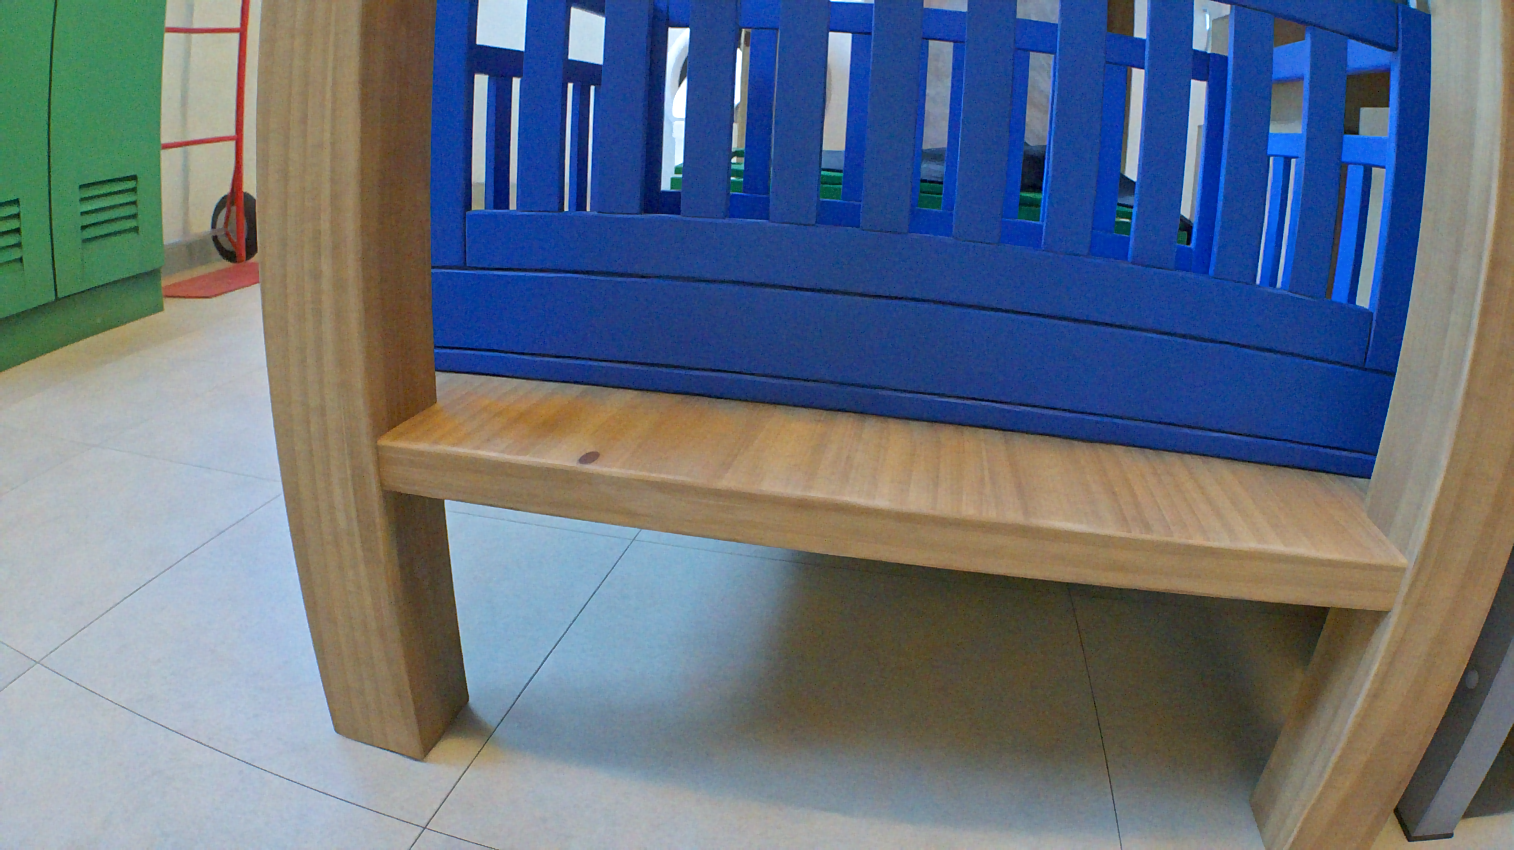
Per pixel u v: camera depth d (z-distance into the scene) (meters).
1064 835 0.390
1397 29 0.293
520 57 0.484
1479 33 0.214
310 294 0.335
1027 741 0.463
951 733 0.471
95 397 0.948
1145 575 0.311
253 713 0.433
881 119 0.369
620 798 0.411
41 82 0.985
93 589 0.525
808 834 0.394
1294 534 0.308
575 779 0.421
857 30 0.654
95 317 1.272
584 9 0.566
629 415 0.400
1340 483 0.366
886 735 0.469
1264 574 0.301
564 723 0.464
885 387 0.411
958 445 0.385
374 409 0.353
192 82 1.804
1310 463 0.377
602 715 0.474
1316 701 0.348
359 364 0.342
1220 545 0.301
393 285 0.354
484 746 0.438
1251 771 0.425
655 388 0.433
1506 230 0.227
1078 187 0.361
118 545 0.592
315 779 0.393
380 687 0.405
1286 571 0.298
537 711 0.472
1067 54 0.340
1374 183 0.589
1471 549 0.272
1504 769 0.385
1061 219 0.368
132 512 0.650
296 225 0.325
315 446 0.361
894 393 0.411
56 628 0.470
